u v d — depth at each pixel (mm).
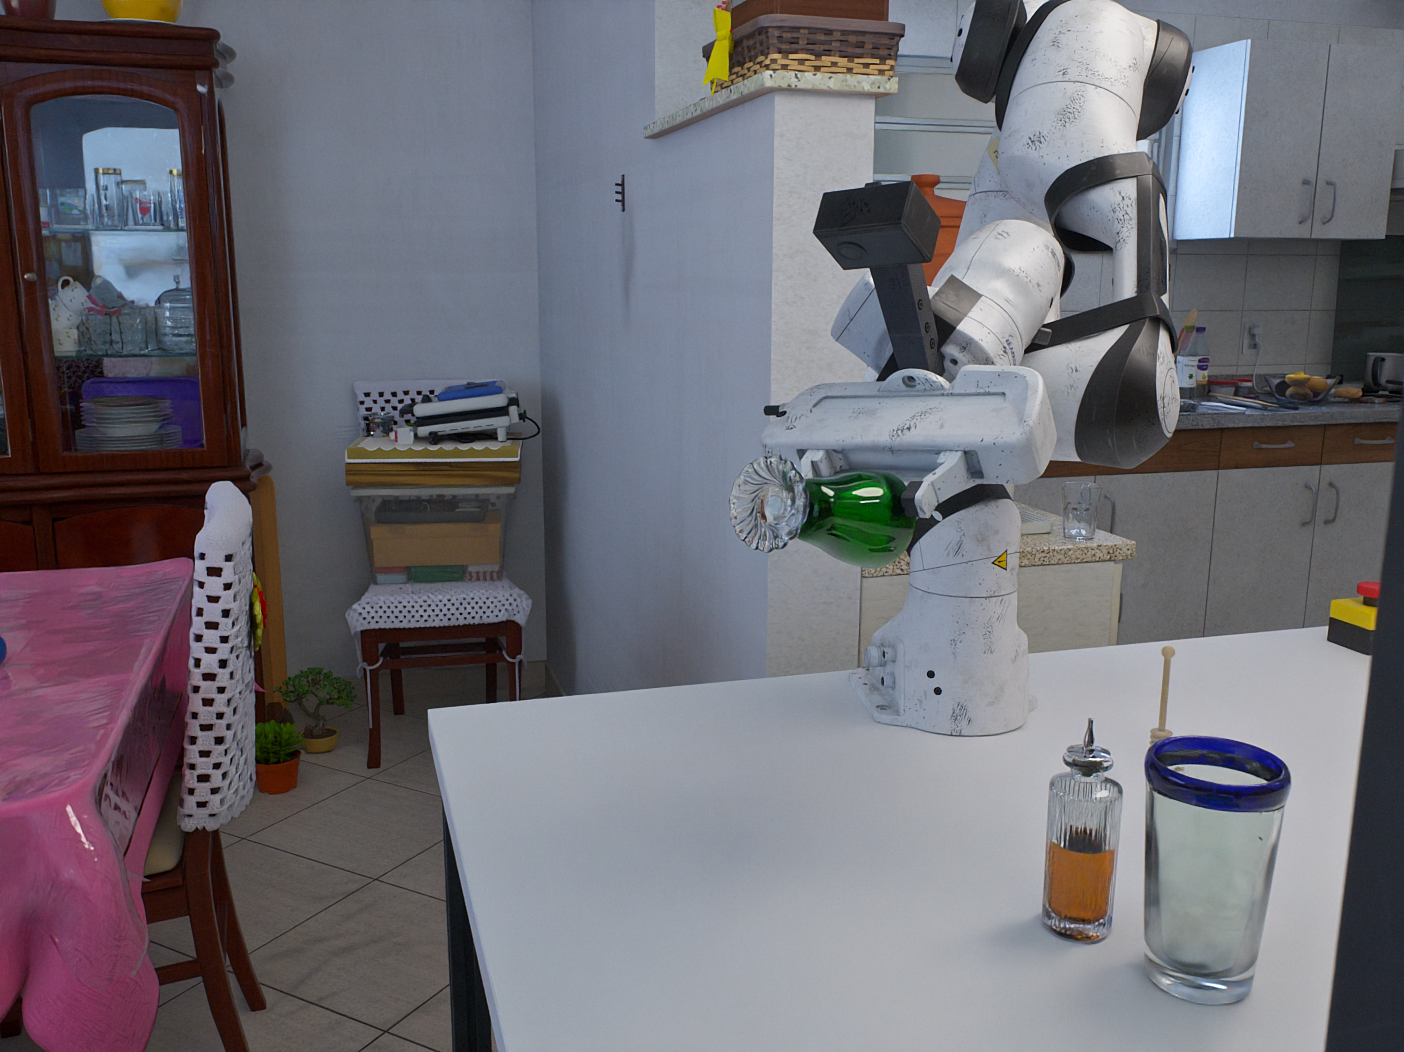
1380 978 100
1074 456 952
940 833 1040
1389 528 97
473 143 3705
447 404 3372
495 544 3472
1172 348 975
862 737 1254
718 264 2026
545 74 3507
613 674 3040
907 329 840
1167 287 967
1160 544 3984
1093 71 1015
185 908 1934
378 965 2449
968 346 861
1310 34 4411
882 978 826
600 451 3045
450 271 3760
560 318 3488
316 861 2881
